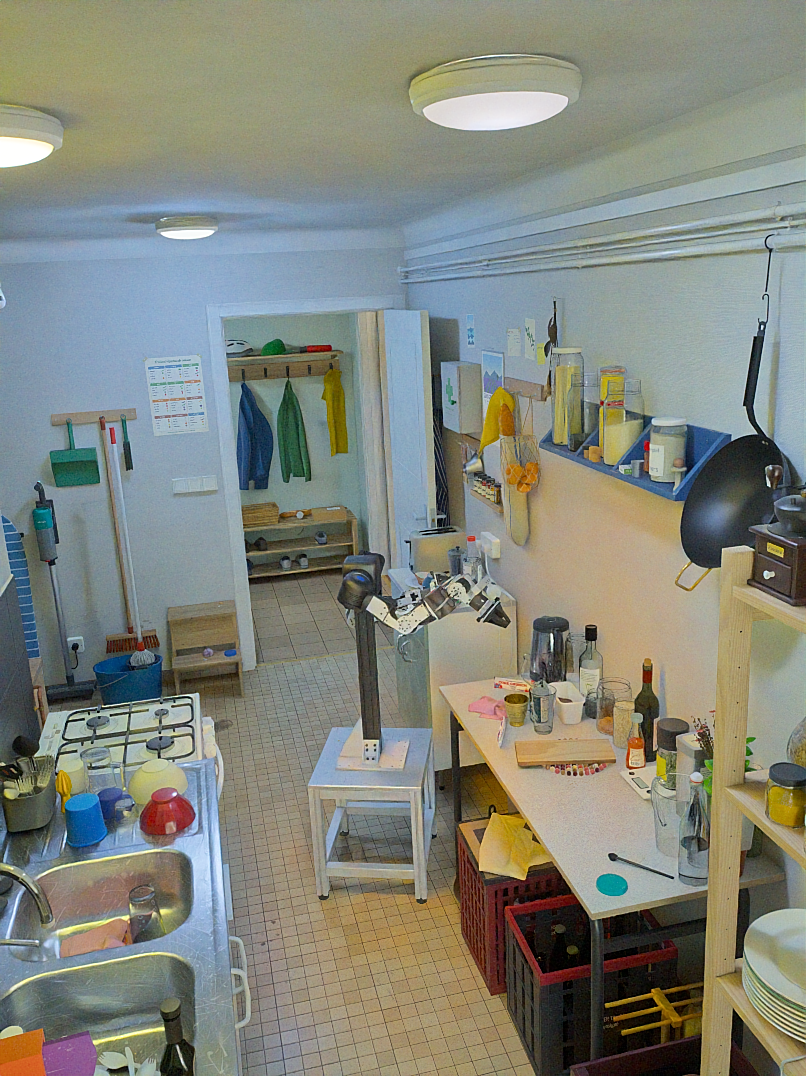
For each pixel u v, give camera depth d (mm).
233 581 5309
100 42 1273
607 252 2737
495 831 2938
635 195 2536
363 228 4959
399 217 4474
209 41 1296
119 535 5072
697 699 2500
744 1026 2443
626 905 2085
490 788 4039
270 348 6813
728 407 2207
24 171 2398
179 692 5012
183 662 5025
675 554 2533
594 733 2889
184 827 2324
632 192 2551
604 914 2074
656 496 2603
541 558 3553
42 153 1729
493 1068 2588
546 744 2773
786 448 2007
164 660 5343
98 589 5155
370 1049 2674
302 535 7419
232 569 5288
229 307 4943
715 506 2188
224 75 1495
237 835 3783
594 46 1434
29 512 4970
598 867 2226
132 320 4856
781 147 1908
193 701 3048
